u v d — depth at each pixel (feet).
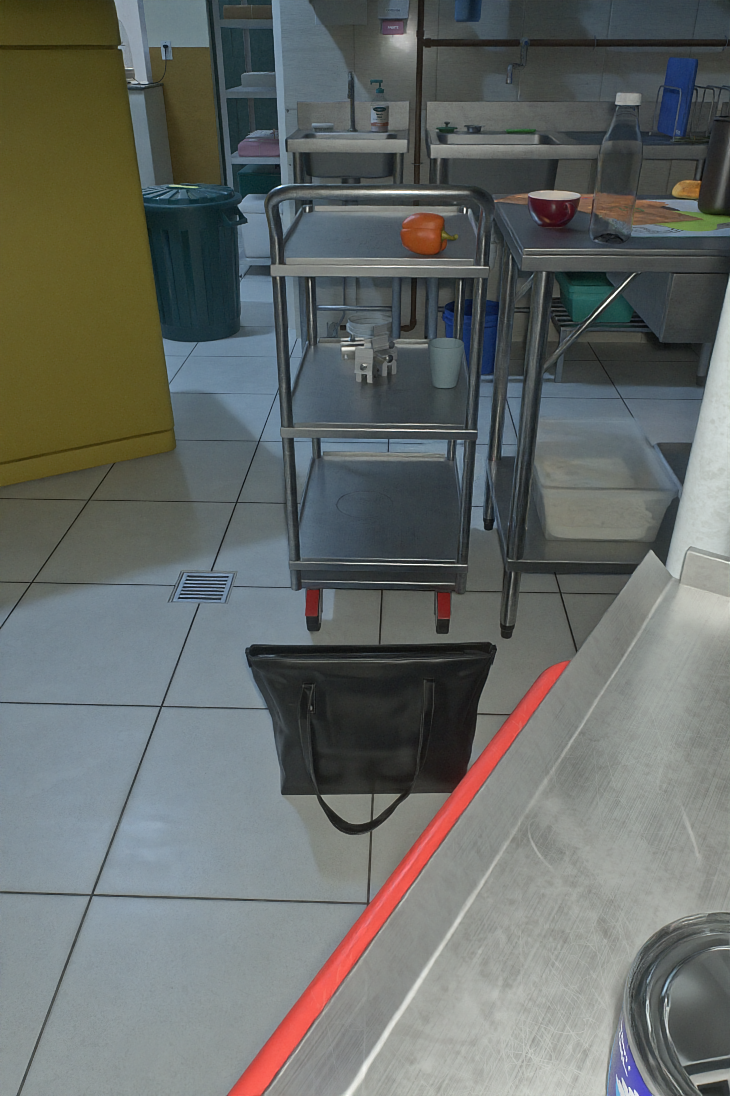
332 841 4.731
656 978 0.806
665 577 1.703
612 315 10.801
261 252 15.923
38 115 7.169
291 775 4.930
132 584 6.969
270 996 3.964
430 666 4.670
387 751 4.805
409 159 11.371
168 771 5.185
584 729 1.340
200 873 4.549
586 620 6.535
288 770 4.909
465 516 5.803
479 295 5.007
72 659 6.124
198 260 11.912
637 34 10.526
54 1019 3.871
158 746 5.369
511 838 1.157
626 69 10.729
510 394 10.716
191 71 20.221
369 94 10.979
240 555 7.362
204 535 7.660
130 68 19.890
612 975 0.983
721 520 1.719
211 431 9.701
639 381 11.124
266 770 5.192
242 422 9.930
